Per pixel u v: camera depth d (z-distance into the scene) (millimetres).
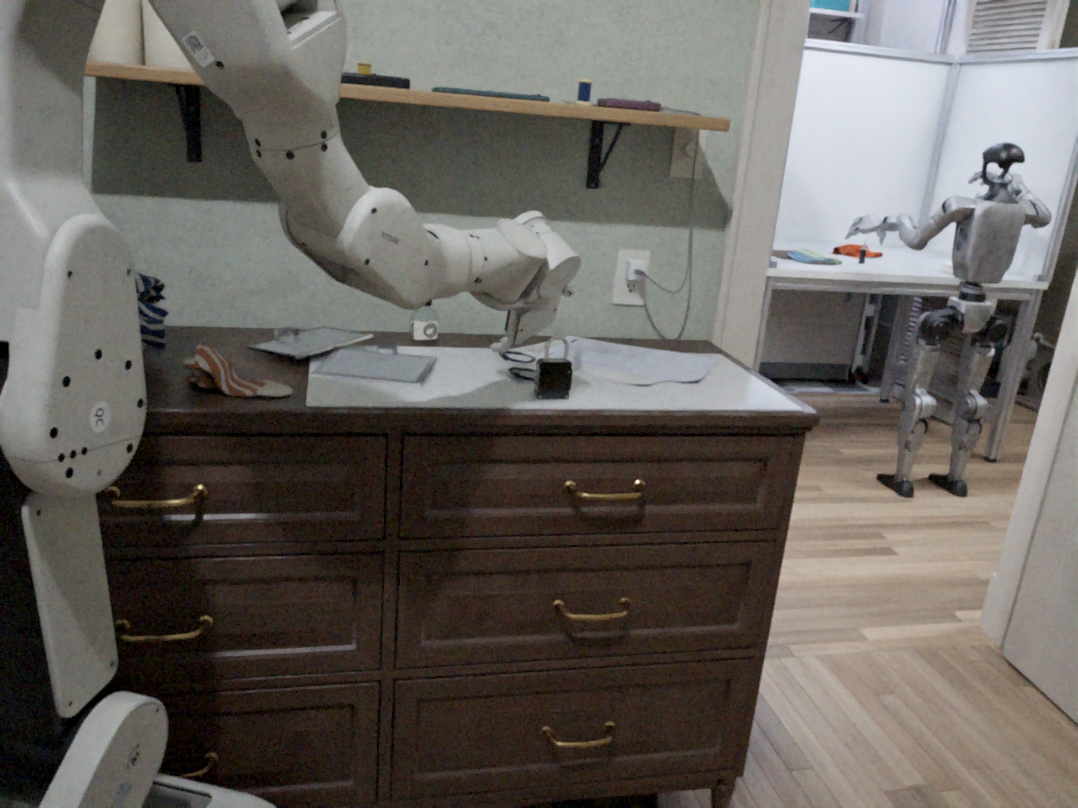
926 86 4209
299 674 1403
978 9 4172
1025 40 3894
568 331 1828
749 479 1467
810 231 4320
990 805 1845
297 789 1468
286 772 1453
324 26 799
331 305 1706
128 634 1277
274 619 1359
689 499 1459
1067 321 2233
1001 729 2093
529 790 1574
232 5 714
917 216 4416
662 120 1521
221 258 1635
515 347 1678
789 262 3557
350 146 1622
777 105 1755
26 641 898
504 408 1325
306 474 1299
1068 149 3554
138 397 897
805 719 2068
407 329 1753
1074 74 3529
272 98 768
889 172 4309
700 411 1393
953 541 3077
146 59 1350
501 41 1621
